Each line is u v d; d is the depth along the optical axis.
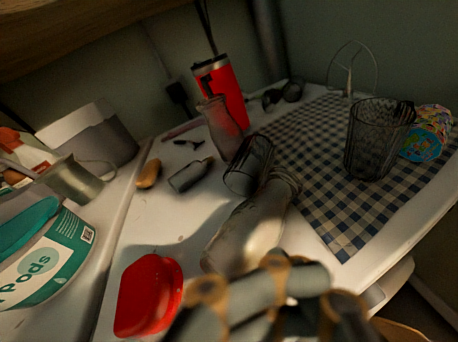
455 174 0.176
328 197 0.209
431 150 0.182
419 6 0.289
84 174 0.360
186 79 0.716
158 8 0.502
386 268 0.138
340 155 0.262
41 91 0.491
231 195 0.263
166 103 0.730
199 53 0.684
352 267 0.143
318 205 0.203
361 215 0.177
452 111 0.328
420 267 0.623
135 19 0.504
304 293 0.054
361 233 0.162
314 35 0.606
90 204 0.362
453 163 0.188
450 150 0.201
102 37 0.508
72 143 0.387
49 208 0.193
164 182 0.350
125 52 0.566
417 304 0.642
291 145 0.320
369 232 0.160
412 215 0.160
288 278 0.056
